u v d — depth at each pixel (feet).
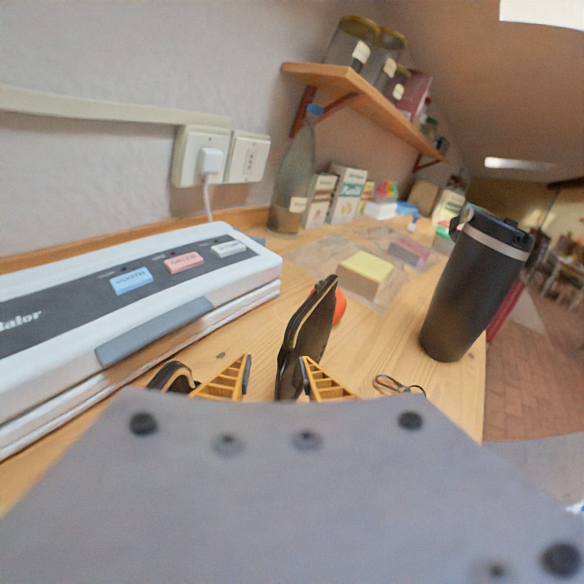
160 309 0.462
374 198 3.518
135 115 0.486
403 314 1.370
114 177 0.532
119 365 0.333
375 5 1.377
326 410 0.165
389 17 1.593
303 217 1.845
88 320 0.270
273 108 1.269
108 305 0.339
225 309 0.739
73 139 0.304
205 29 0.552
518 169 12.718
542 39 1.697
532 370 6.473
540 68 2.309
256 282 0.864
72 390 0.197
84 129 0.327
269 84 1.123
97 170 0.441
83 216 0.440
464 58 2.365
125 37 0.292
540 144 6.392
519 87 2.988
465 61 2.438
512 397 5.165
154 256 0.583
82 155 0.358
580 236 19.675
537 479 0.937
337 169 2.054
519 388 5.549
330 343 0.955
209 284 0.642
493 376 5.674
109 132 0.428
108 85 0.335
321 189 1.841
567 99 3.038
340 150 2.249
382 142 2.981
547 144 6.251
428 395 0.903
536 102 3.440
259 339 0.803
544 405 5.204
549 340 8.733
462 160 10.515
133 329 0.370
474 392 1.003
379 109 1.693
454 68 2.650
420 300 1.593
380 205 3.224
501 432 4.113
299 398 0.676
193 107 0.766
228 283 0.716
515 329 8.528
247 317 0.864
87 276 0.337
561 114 3.746
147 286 0.476
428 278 1.973
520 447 1.123
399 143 3.488
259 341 0.795
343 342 0.992
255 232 1.513
